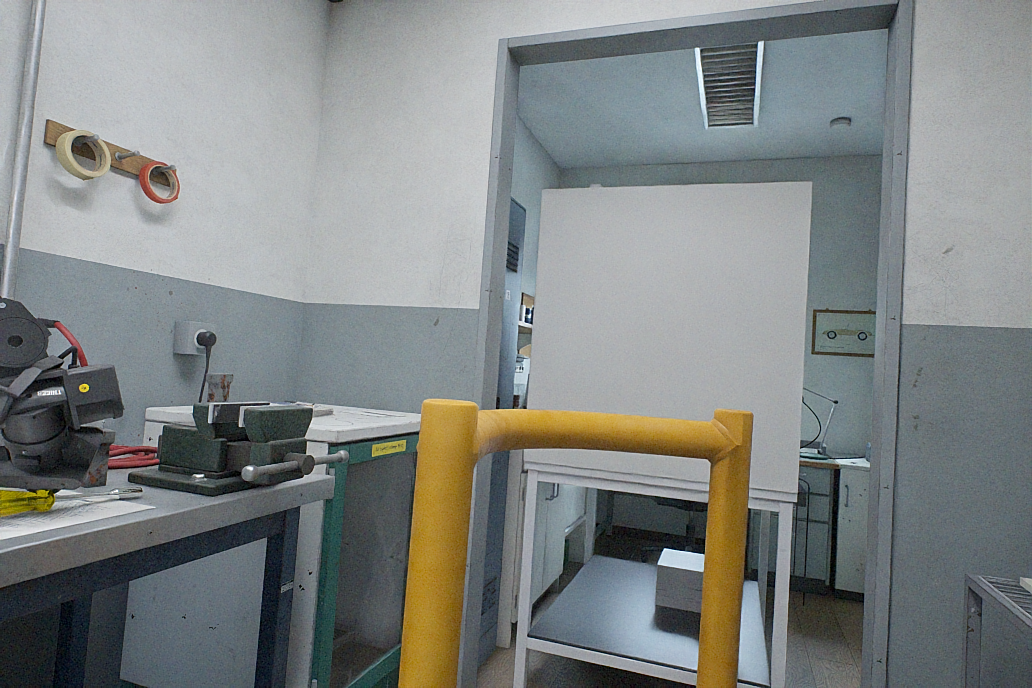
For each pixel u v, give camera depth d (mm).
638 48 1832
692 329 2021
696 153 4305
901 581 1459
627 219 2115
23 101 1217
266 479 962
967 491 1429
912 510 1462
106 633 1466
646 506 4435
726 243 2005
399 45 2017
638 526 4444
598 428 1299
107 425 1443
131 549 793
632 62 3129
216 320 1728
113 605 1479
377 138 2020
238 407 1029
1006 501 1404
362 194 2024
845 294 4110
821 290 4159
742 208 1997
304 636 1267
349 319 2007
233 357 1792
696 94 3427
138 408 1515
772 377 1934
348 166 2049
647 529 4422
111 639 1479
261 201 1865
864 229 4100
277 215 1932
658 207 2084
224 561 1346
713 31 1717
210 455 1000
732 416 1284
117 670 1497
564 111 3768
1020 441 1403
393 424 1479
